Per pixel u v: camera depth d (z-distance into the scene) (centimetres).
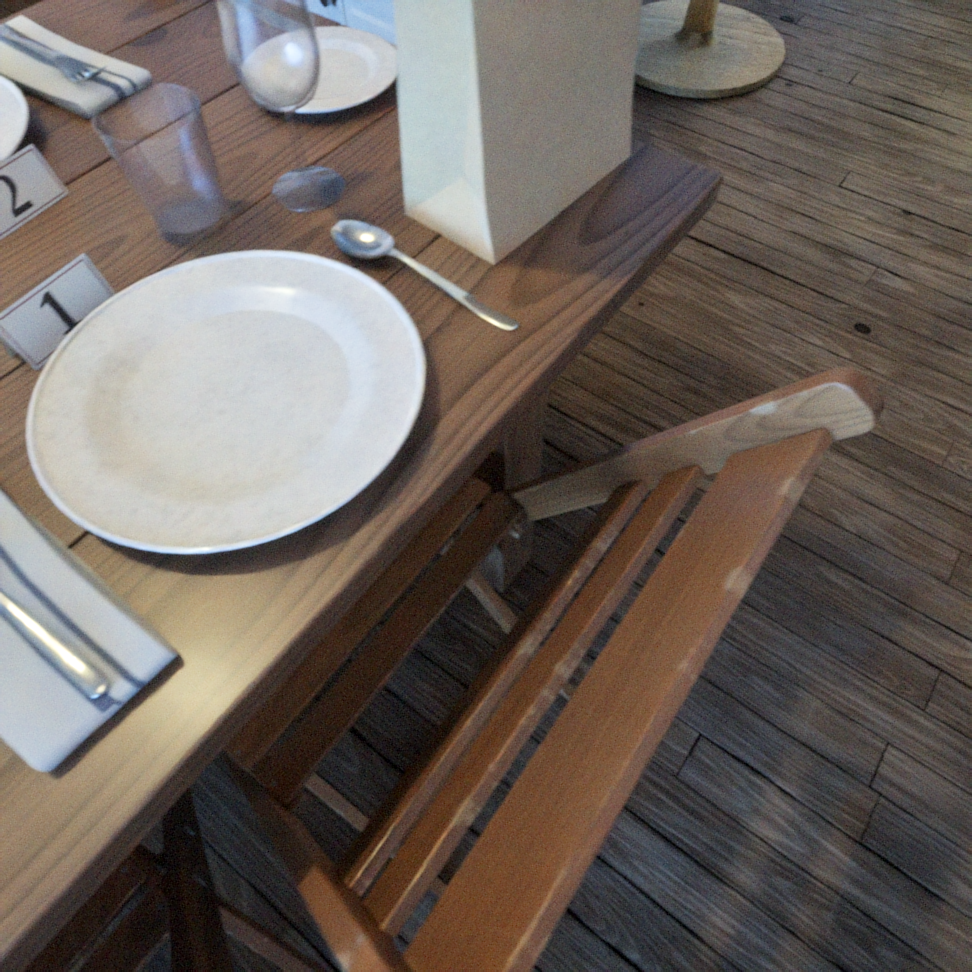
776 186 185.7
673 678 38.0
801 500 134.1
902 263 169.3
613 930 97.3
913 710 112.9
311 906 41.8
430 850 42.8
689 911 98.5
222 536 42.4
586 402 147.3
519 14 46.3
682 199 62.6
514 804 40.0
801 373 151.0
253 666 40.2
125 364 50.8
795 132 198.6
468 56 49.8
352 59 74.1
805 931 97.1
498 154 52.0
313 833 104.1
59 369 49.7
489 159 51.5
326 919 39.3
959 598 123.1
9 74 72.1
